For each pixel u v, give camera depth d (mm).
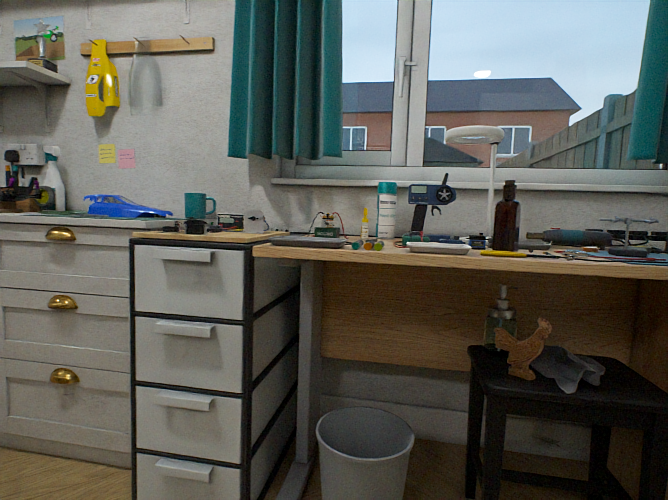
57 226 1181
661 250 1080
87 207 1656
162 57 1540
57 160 1590
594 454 1088
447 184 1355
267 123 1404
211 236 944
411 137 1442
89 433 1221
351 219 1455
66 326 1213
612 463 1226
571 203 1316
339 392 1519
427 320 1260
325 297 1316
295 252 886
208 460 994
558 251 1033
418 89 1423
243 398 961
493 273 1212
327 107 1287
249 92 1314
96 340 1197
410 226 1418
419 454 1366
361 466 898
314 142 1419
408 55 1441
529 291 1197
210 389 977
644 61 1140
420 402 1464
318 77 1388
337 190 1456
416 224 1273
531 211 1340
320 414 1526
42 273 1204
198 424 991
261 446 1123
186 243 955
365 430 1128
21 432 1269
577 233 1144
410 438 1001
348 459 897
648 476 851
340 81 1304
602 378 944
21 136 1687
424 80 1417
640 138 1149
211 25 1493
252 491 1069
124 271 1160
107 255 1166
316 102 1404
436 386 1448
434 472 1273
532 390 866
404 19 1433
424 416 1451
